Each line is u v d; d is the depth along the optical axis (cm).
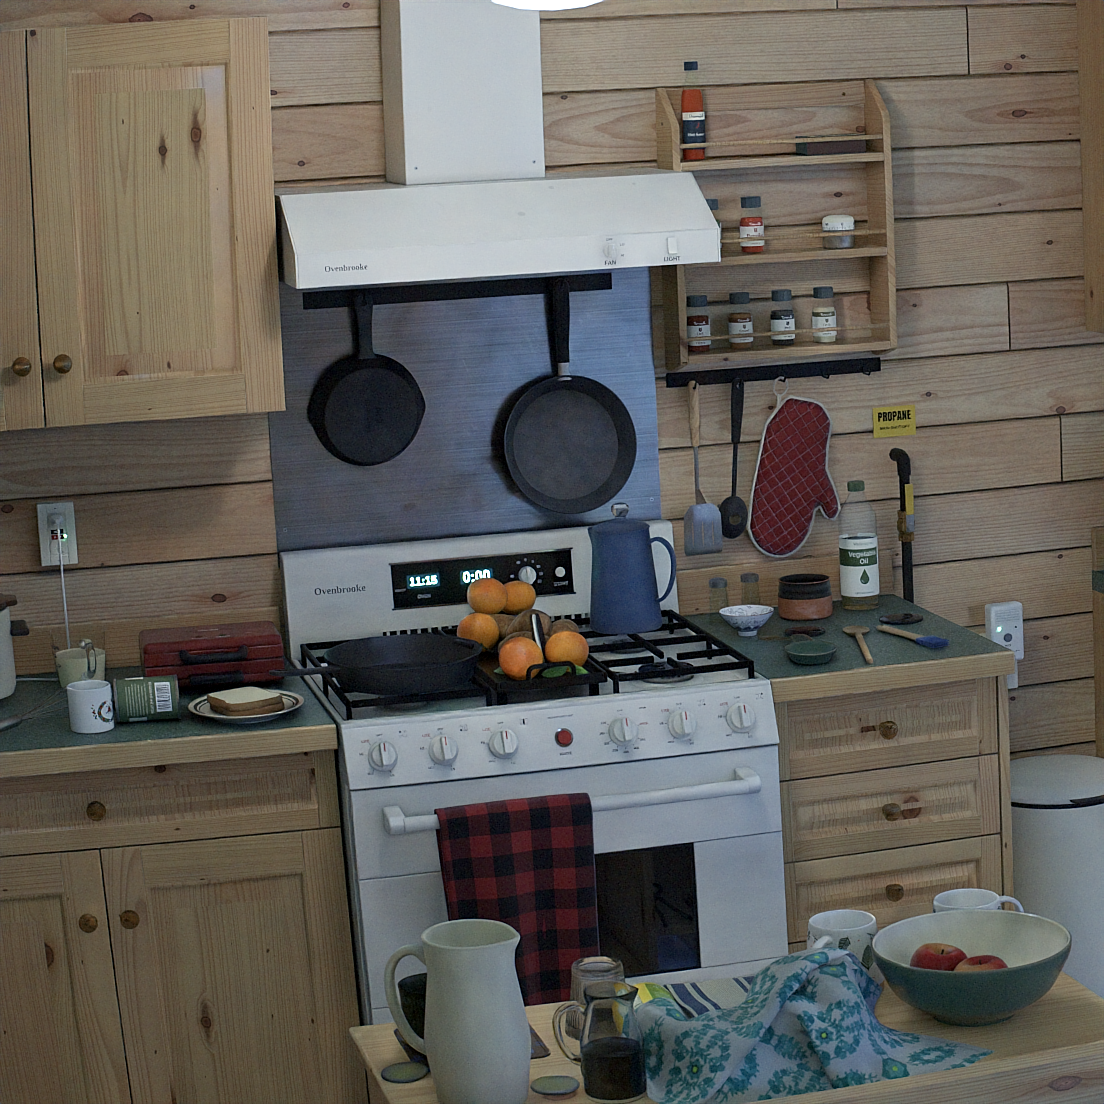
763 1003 312.0
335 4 500.8
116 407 458.8
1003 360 556.6
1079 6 556.0
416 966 450.1
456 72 490.4
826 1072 306.3
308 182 501.4
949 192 549.8
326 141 501.9
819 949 322.2
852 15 539.7
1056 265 559.7
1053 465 562.3
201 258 463.1
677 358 521.7
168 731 442.2
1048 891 521.7
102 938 437.2
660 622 505.3
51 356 453.8
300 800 450.2
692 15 527.8
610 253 475.1
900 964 321.2
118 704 444.5
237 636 473.5
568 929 452.4
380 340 508.0
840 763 486.3
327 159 502.2
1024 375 558.6
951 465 553.8
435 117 489.4
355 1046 322.0
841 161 529.6
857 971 322.7
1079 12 556.2
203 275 463.4
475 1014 295.8
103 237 456.2
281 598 503.8
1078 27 557.1
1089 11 551.8
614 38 521.8
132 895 439.0
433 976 297.6
